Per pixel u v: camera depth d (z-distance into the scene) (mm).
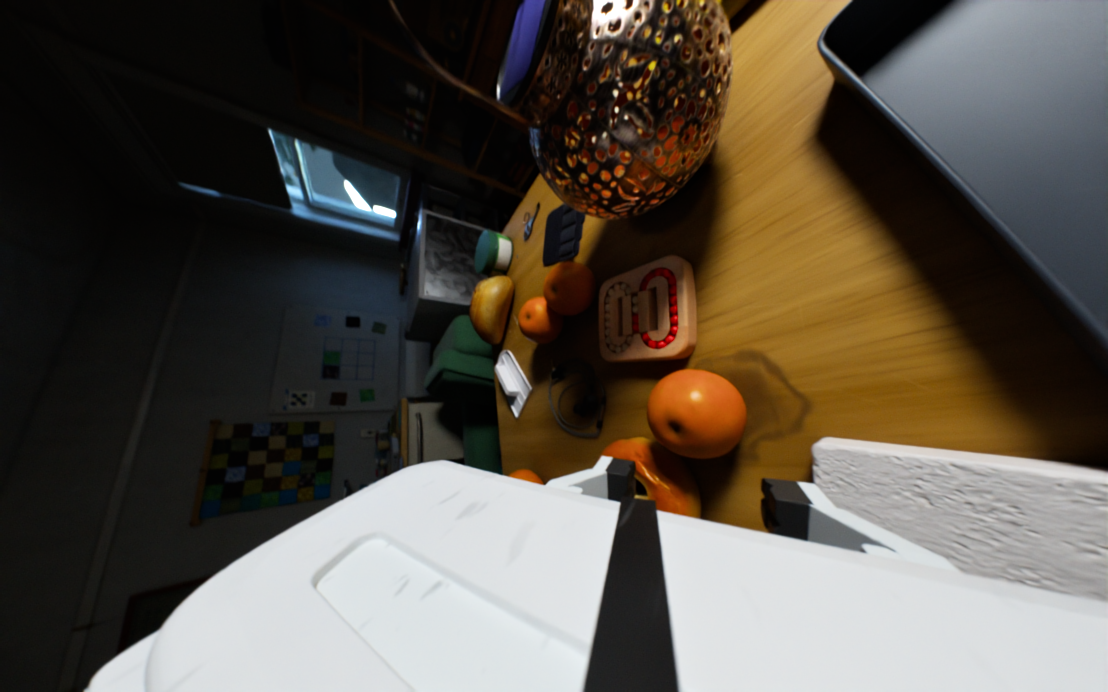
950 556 105
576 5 138
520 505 70
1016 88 108
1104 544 80
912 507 115
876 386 143
